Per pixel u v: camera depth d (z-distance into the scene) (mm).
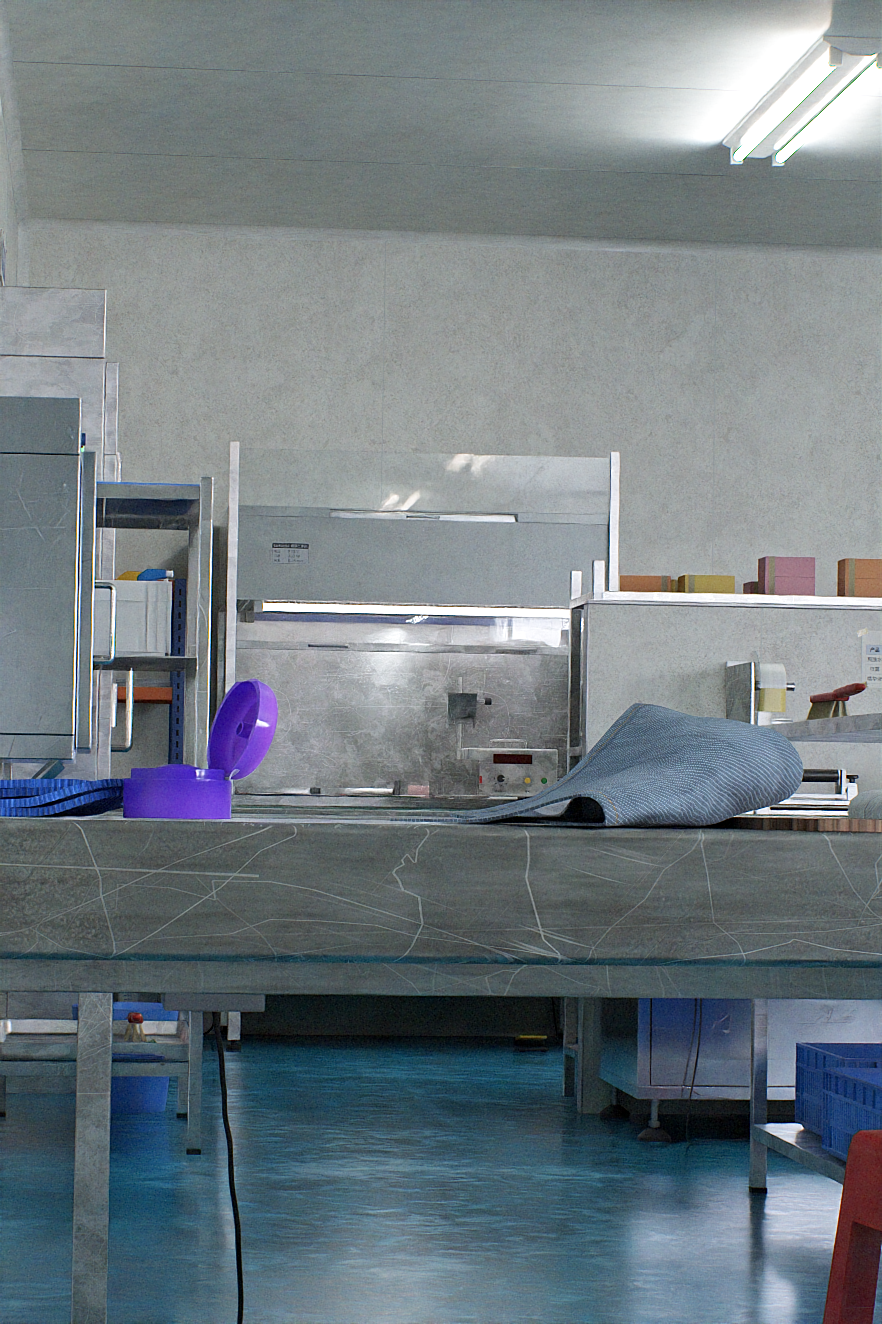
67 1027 7731
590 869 1038
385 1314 4833
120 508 7598
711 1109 8107
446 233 10849
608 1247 5609
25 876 1018
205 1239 5630
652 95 8722
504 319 10880
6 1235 5641
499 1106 8217
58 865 1019
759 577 8398
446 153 9540
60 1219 5868
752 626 8175
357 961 1030
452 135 9283
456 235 10860
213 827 1026
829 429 10985
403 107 8921
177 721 10255
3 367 8451
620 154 9515
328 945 1028
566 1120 7876
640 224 10649
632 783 1065
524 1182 6561
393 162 9686
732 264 10975
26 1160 6818
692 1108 8101
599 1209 6139
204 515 7046
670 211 10409
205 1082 8784
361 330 10826
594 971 1282
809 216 10458
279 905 1026
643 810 1055
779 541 10948
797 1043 6388
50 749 6036
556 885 1036
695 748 1095
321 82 8628
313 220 10670
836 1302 3133
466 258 10876
